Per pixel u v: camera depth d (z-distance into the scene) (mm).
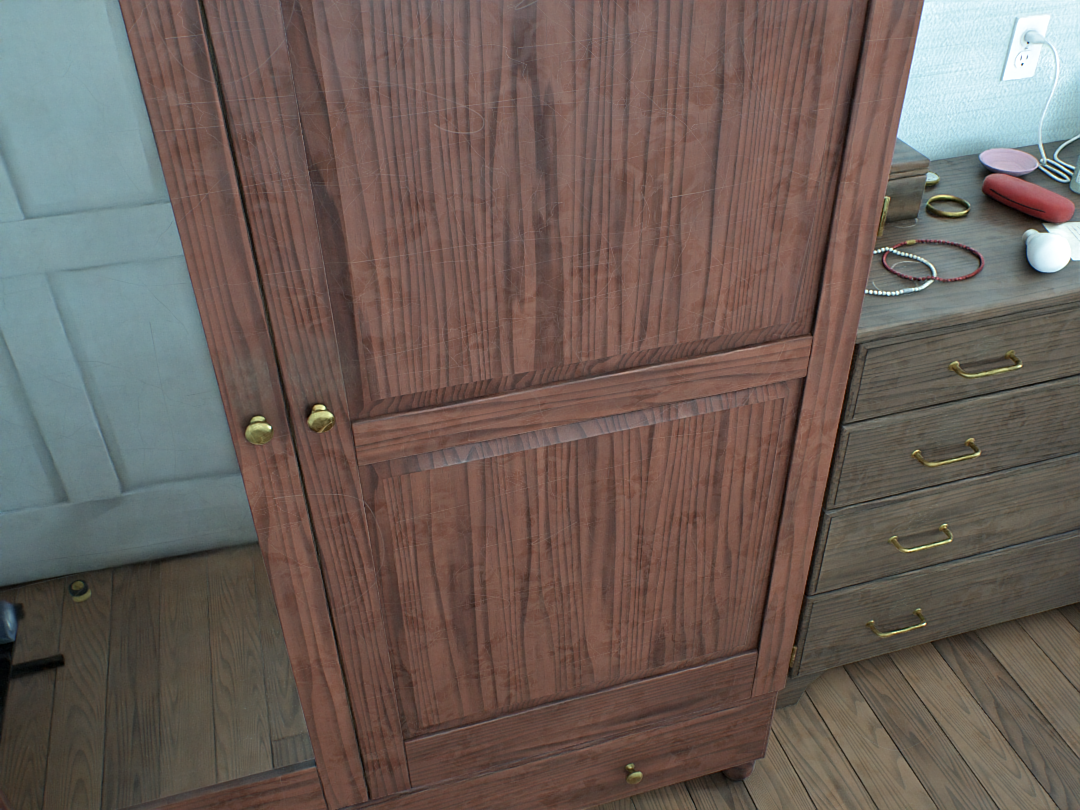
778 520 1438
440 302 1065
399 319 1063
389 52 900
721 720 1687
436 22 897
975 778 1888
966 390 1591
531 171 1007
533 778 1630
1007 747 1938
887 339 1483
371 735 1451
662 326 1167
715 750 1736
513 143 984
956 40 1782
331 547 1221
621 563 1387
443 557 1285
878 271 1563
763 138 1059
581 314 1125
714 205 1091
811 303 1219
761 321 1205
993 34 1796
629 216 1069
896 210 1677
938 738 1957
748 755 1777
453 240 1027
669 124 1019
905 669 2088
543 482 1258
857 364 1496
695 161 1053
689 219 1092
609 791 1717
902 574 1843
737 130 1045
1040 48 1834
